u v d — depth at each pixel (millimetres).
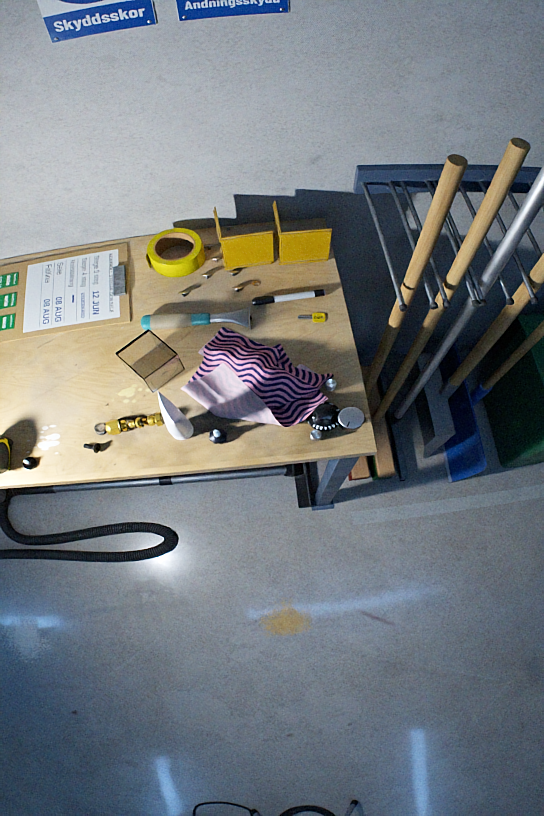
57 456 1001
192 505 1860
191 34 650
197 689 1641
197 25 633
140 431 1015
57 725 1583
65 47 632
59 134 822
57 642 1695
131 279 1128
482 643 1670
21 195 964
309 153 962
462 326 1131
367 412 1019
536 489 1849
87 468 992
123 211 1075
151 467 991
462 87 790
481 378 1950
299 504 1834
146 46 662
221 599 1750
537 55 695
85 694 1630
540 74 741
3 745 1543
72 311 1100
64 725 1584
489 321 1809
